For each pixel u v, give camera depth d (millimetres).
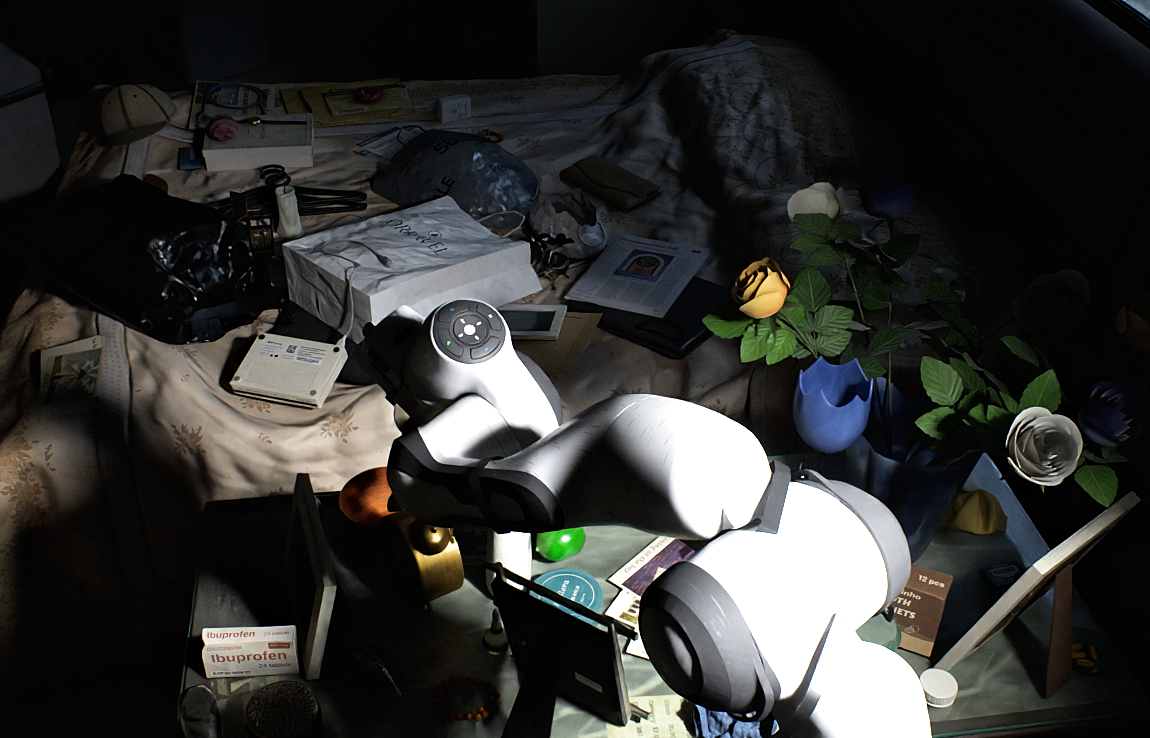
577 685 1375
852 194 2739
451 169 2864
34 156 3174
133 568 2224
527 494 1019
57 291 2550
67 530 2174
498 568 1290
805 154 2994
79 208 2487
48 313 2499
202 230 2435
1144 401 1436
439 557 1460
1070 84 2397
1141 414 1269
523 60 4526
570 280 2683
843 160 3003
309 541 1425
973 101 2780
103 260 2404
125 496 2184
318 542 1406
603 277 2626
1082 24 2429
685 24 4307
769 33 3771
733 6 3910
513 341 2434
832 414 1379
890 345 1493
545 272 2637
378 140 3192
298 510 1483
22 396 2259
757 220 2702
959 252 2536
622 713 1363
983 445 1299
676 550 1619
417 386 1244
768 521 890
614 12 4240
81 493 2160
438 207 2707
